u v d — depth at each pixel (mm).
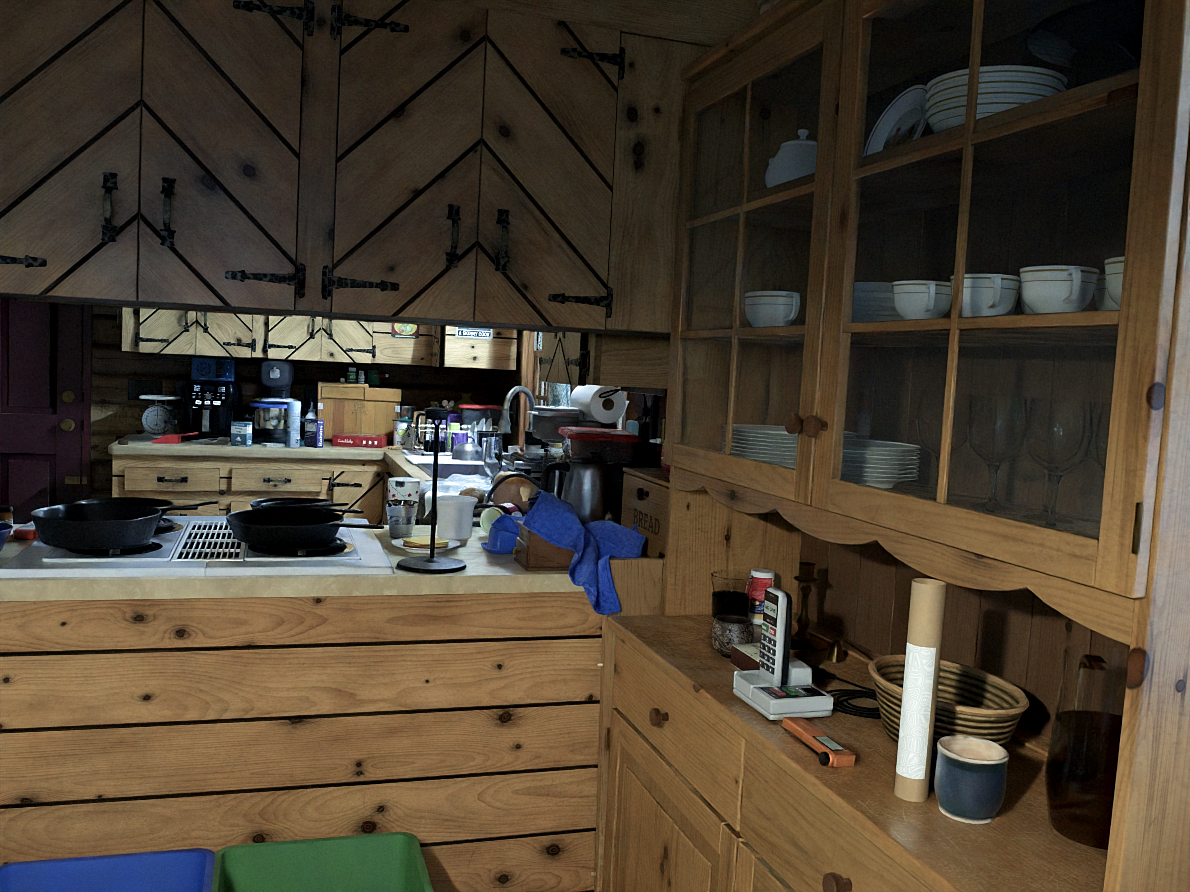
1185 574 975
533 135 2141
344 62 2011
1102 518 999
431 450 4707
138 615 1970
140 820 2007
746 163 1794
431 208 2092
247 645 2039
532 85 2130
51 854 1962
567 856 2298
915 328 1306
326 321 5017
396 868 2120
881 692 1470
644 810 1959
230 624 2025
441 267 2109
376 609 2112
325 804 2118
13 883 1895
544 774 2262
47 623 1921
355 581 2091
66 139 1874
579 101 2164
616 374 2654
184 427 4925
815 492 1536
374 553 2274
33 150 1859
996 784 1191
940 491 1249
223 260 1979
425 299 2106
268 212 1996
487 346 4973
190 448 4646
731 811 1591
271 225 2000
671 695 1840
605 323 2231
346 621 2095
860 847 1243
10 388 4950
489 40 2098
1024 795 1292
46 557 2027
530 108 2134
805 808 1373
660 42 2230
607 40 2170
